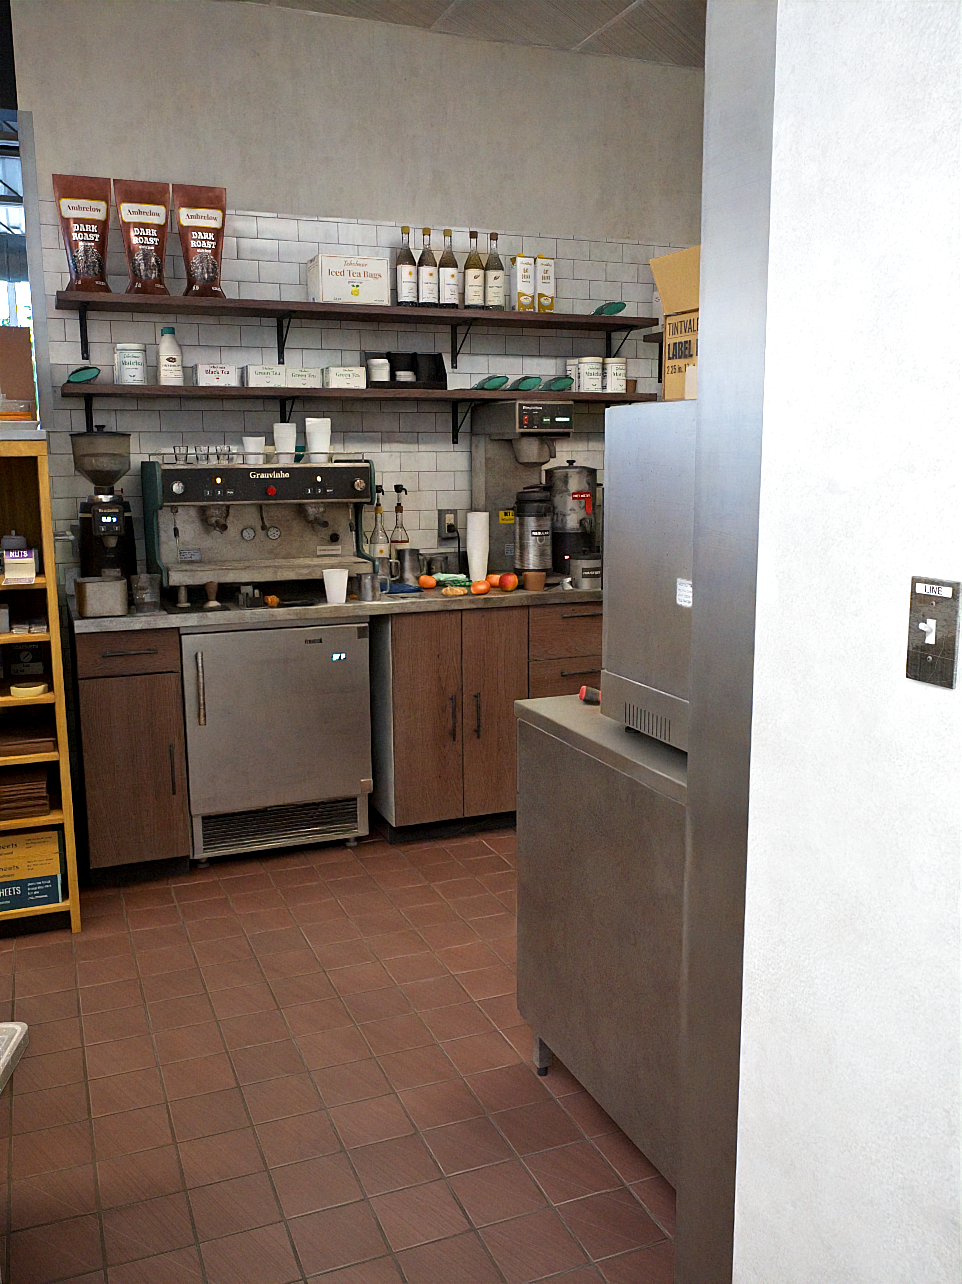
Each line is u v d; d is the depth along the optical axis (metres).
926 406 1.176
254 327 4.129
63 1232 2.003
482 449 4.334
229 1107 2.385
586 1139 2.267
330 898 3.511
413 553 4.230
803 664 1.395
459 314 4.151
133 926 3.312
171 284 3.996
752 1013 1.552
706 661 1.597
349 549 4.058
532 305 4.292
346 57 4.106
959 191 1.115
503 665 3.970
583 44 4.347
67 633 4.045
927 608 1.187
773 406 1.415
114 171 3.870
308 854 3.901
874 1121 1.331
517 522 4.187
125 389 3.748
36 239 3.808
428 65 4.225
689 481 1.822
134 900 3.507
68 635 4.047
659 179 4.662
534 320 4.279
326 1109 2.378
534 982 2.418
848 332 1.278
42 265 3.827
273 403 4.198
